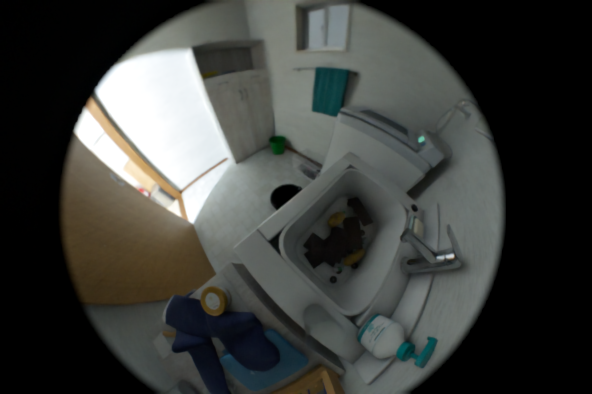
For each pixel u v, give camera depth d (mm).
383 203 338
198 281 593
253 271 222
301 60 522
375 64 251
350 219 384
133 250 268
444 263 76
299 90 820
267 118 1342
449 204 141
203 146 1249
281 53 527
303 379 81
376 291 176
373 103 490
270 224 274
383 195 325
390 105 407
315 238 367
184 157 1138
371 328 115
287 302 187
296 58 523
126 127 356
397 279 175
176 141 924
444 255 81
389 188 312
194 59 312
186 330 124
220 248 997
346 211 425
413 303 107
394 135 299
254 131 1376
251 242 254
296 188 990
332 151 620
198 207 1255
